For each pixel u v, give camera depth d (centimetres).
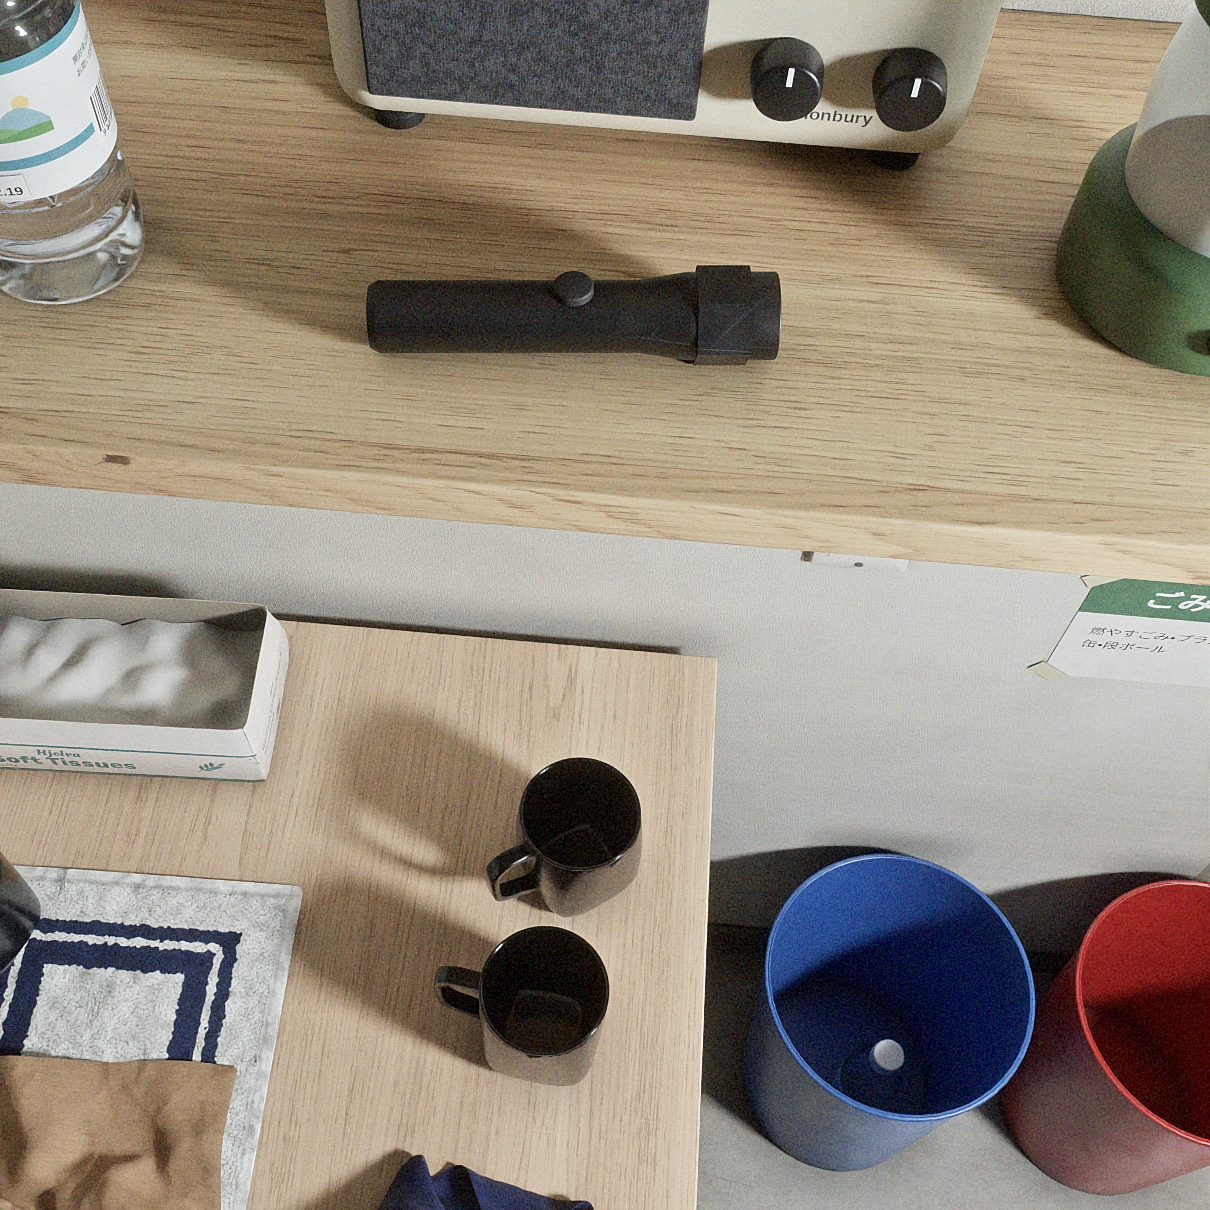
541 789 99.4
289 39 63.4
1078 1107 144.3
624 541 105.5
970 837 144.9
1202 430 53.3
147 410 52.1
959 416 53.3
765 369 54.2
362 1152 93.7
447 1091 96.0
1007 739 126.7
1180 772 129.4
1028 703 121.0
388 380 53.2
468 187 58.8
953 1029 158.5
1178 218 50.8
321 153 59.6
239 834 105.2
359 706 111.1
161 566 113.5
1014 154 61.1
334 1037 97.6
